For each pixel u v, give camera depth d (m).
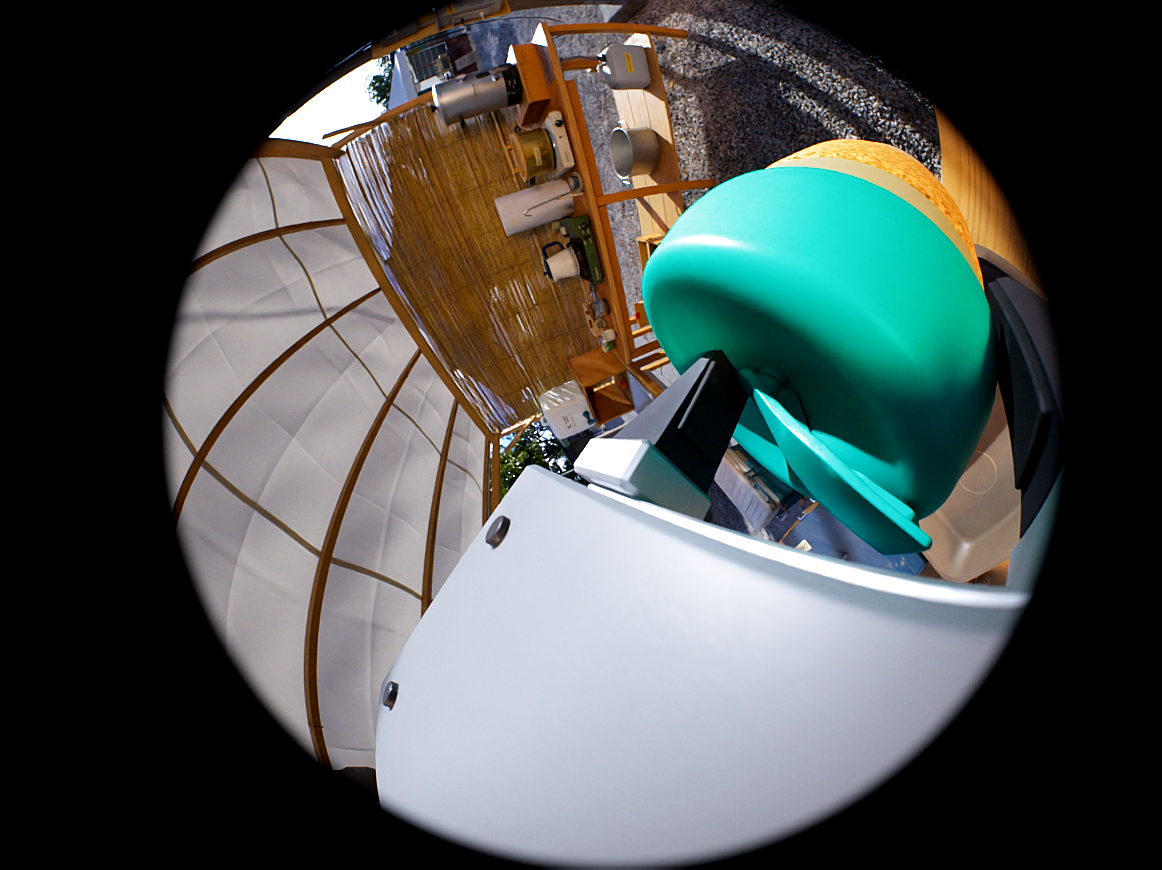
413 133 0.772
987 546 0.113
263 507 0.369
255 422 0.413
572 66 0.777
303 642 0.315
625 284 2.886
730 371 0.069
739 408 0.070
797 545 0.389
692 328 0.069
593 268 1.233
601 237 1.110
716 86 0.691
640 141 0.970
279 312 0.521
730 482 1.285
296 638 0.300
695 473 0.063
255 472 0.377
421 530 1.038
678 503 0.058
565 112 0.718
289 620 0.308
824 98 0.399
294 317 0.602
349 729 0.242
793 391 0.060
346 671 0.374
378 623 0.577
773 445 0.081
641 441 0.055
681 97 0.877
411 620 0.727
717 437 0.065
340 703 0.285
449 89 0.542
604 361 1.888
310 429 0.625
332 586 0.504
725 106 0.749
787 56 0.343
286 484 0.477
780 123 0.618
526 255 1.467
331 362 0.789
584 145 0.849
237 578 0.206
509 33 1.351
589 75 1.230
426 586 0.888
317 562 0.498
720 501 3.064
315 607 0.401
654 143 0.990
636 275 2.527
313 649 0.320
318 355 0.728
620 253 2.593
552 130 0.786
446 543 1.156
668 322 0.073
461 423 1.862
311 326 0.705
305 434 0.599
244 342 0.377
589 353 2.023
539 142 0.822
